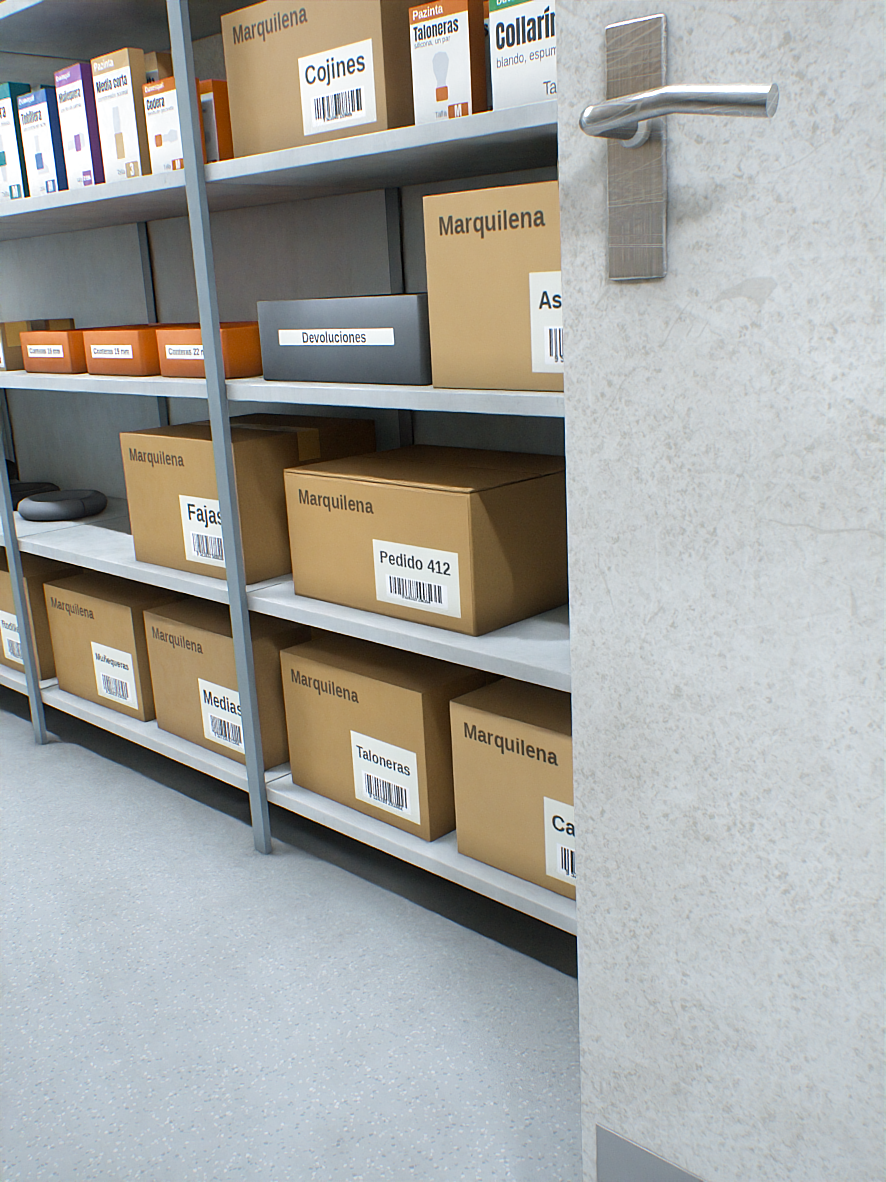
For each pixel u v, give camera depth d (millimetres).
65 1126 1348
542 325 1369
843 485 670
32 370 2303
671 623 773
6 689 2893
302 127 1580
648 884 838
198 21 2089
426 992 1567
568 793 1511
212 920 1775
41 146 2071
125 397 2742
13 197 2184
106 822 2127
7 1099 1399
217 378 1763
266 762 2020
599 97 719
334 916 1768
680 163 693
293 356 1726
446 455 1851
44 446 3081
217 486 1828
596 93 720
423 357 1543
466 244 1420
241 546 1841
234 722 2039
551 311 1356
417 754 1705
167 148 1812
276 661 2002
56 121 2043
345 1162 1270
